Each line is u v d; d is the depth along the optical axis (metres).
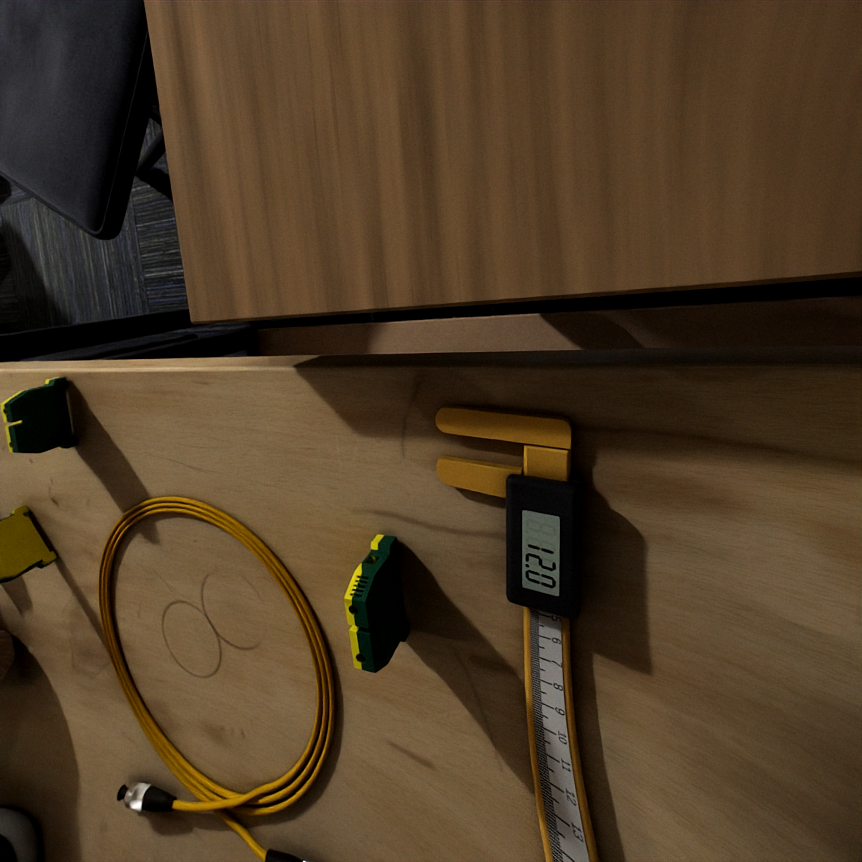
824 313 0.641
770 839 0.207
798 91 0.140
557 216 0.168
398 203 0.192
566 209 0.166
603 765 0.226
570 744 0.226
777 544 0.187
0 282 1.773
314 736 0.297
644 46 0.151
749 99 0.143
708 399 0.188
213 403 0.304
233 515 0.308
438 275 0.189
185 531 0.330
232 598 0.318
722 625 0.198
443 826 0.267
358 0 0.189
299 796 0.307
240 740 0.331
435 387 0.236
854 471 0.176
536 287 0.174
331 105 0.200
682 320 0.699
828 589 0.185
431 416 0.239
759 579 0.191
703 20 0.146
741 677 0.199
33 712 0.439
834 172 0.139
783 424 0.180
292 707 0.306
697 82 0.147
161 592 0.349
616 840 0.229
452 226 0.184
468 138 0.177
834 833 0.199
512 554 0.217
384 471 0.255
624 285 0.161
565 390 0.210
